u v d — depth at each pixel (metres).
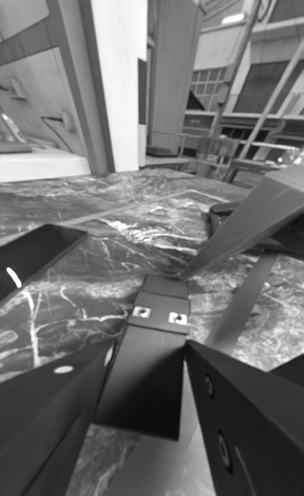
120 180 0.472
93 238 0.217
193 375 0.071
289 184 0.058
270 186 0.062
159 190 0.431
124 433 0.081
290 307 0.156
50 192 0.337
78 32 0.373
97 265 0.176
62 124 0.645
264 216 0.065
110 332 0.120
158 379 0.071
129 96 0.521
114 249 0.202
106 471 0.071
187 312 0.092
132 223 0.263
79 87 0.407
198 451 0.079
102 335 0.117
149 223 0.269
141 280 0.165
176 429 0.060
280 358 0.117
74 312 0.129
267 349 0.122
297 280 0.190
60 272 0.162
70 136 0.717
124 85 0.490
